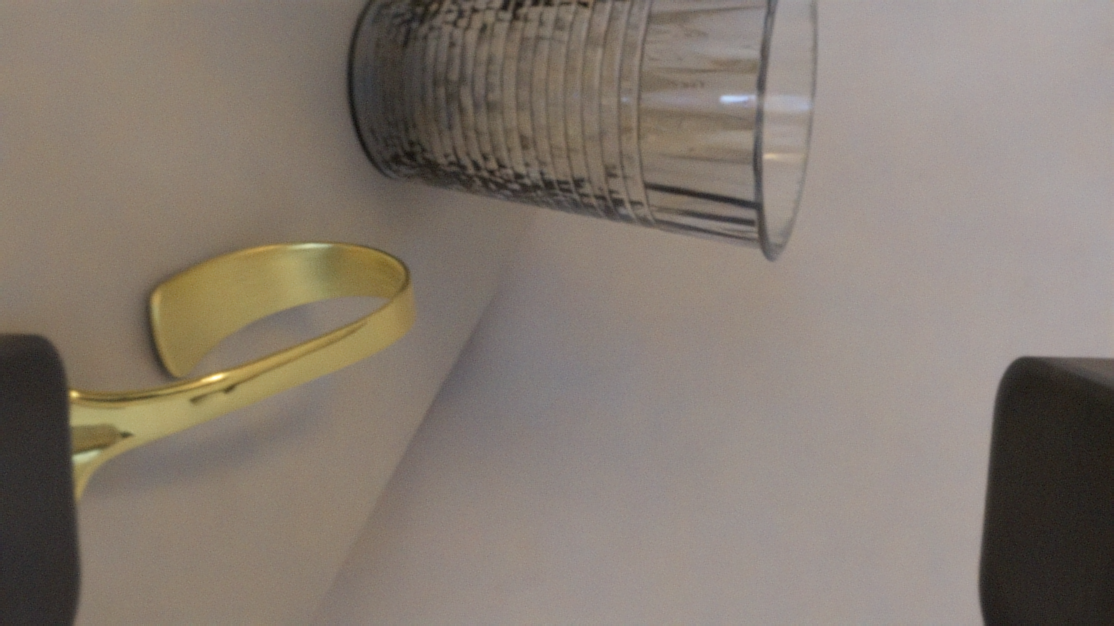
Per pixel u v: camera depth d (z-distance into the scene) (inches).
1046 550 2.46
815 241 12.81
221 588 7.76
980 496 9.78
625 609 9.44
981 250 12.26
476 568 10.00
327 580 9.17
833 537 9.68
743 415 10.91
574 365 11.82
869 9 16.82
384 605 9.84
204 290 7.14
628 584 9.62
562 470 10.72
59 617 2.49
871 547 9.55
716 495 10.21
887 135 14.22
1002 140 13.76
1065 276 11.74
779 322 11.86
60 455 2.50
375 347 6.71
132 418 5.75
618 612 9.43
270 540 8.29
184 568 7.33
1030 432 2.56
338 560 9.31
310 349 6.33
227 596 7.84
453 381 11.92
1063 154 13.36
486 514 10.45
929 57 15.51
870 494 9.97
